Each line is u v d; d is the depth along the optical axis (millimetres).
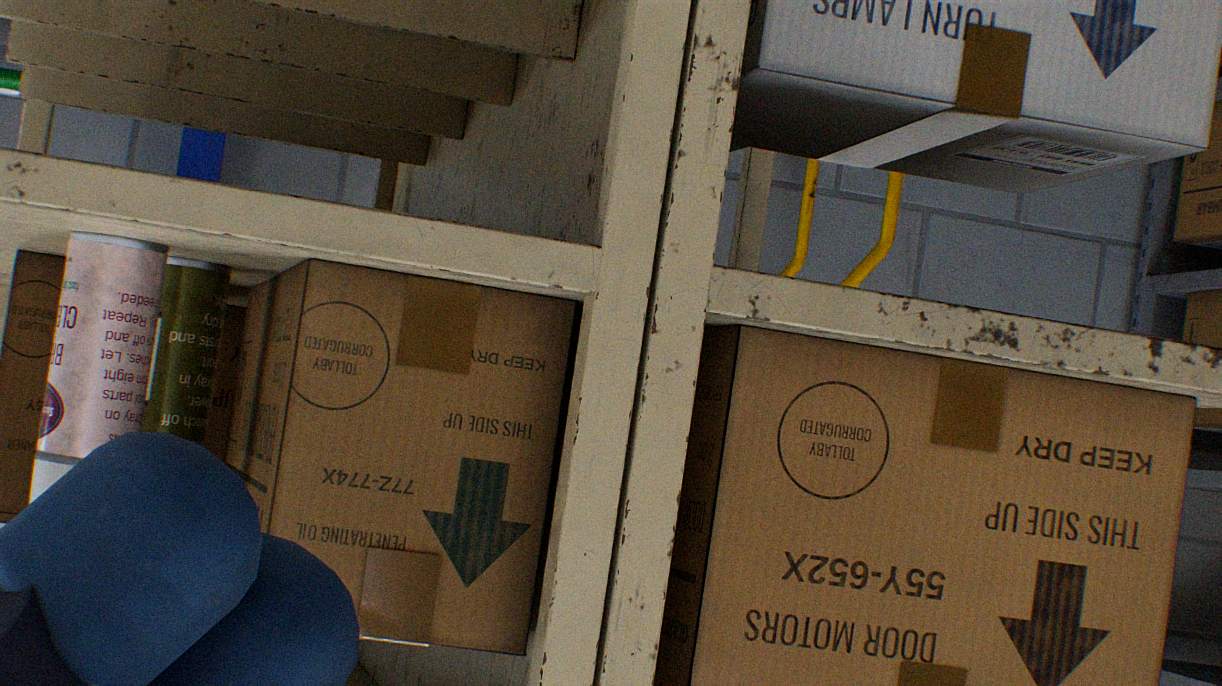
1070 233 4663
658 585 1381
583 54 1663
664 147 1386
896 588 1474
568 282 1373
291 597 159
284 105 2201
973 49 1541
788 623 1456
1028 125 1575
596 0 1645
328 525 1404
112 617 144
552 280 1370
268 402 1527
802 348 1461
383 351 1413
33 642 142
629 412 1379
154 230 1363
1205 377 1470
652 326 1384
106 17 1888
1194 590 4714
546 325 1440
